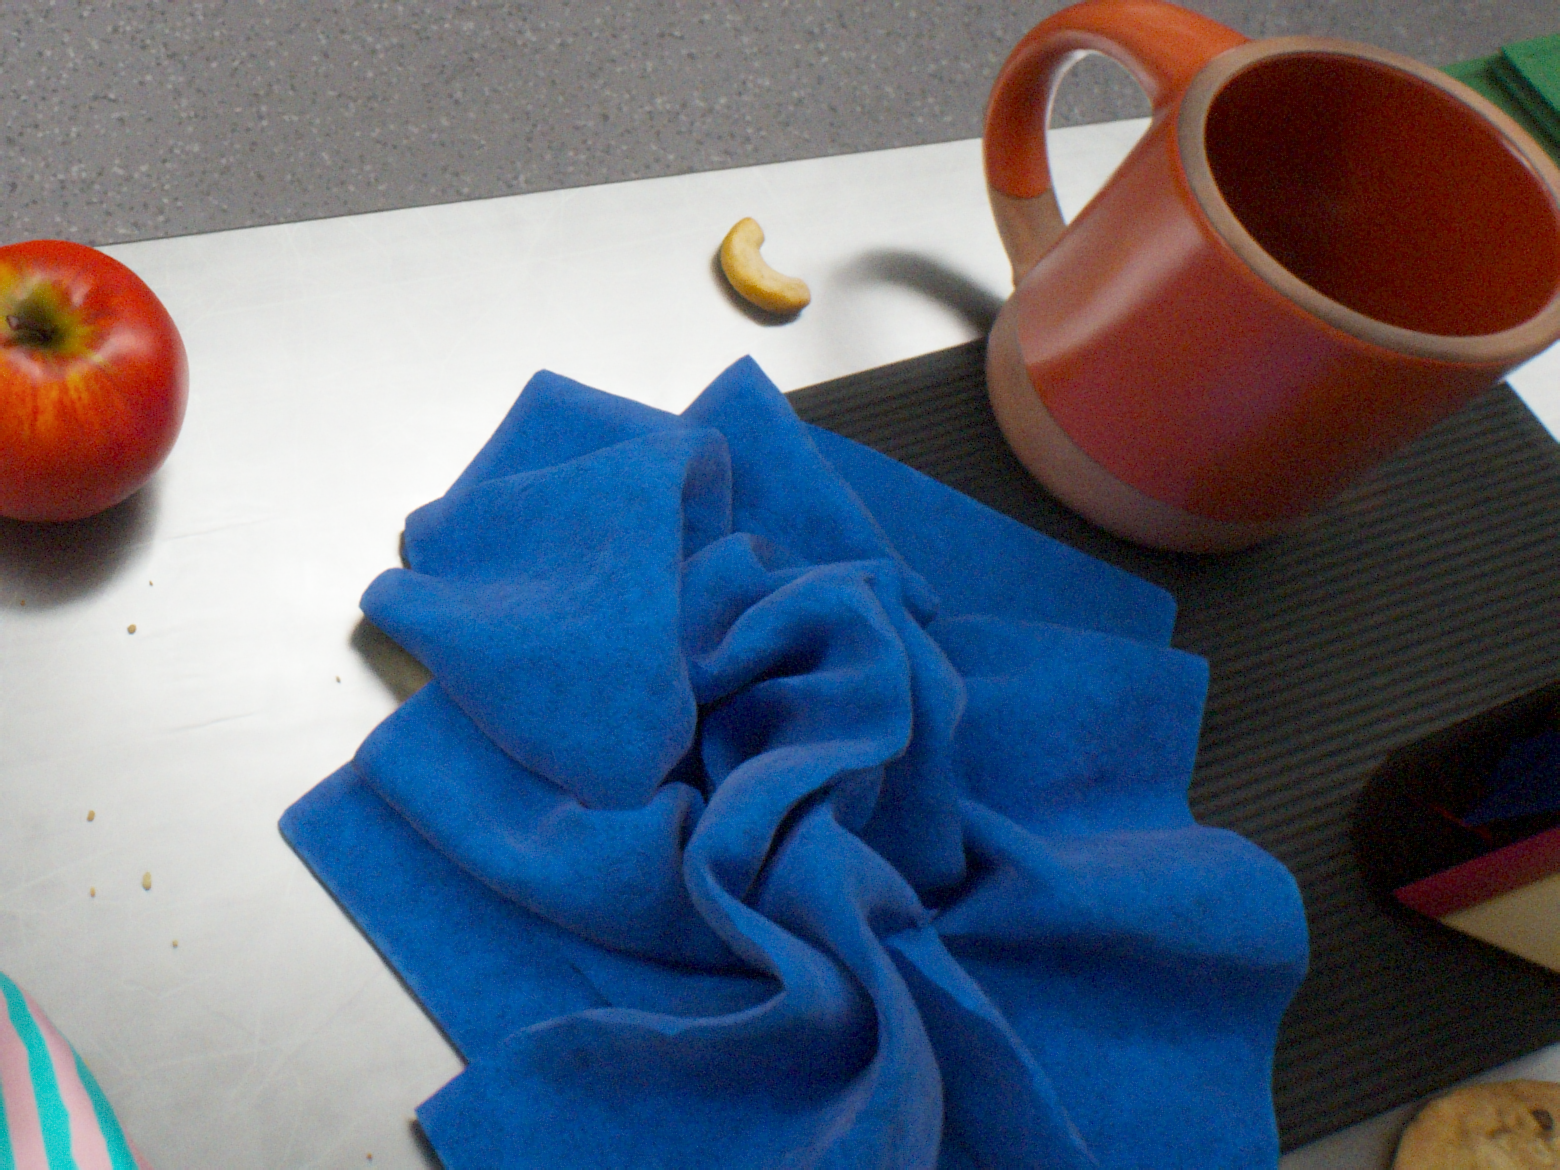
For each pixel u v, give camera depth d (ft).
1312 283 1.444
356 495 1.449
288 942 1.249
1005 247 1.547
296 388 1.503
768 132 5.480
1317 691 1.388
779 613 1.229
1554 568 1.461
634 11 5.734
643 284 1.582
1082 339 1.353
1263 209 1.437
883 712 1.183
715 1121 1.160
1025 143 1.522
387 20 5.653
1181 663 1.312
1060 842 1.288
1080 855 1.250
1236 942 1.184
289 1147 1.176
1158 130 1.283
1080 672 1.310
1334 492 1.333
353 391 1.504
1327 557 1.455
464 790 1.272
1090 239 1.350
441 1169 1.173
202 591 1.394
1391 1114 1.225
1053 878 1.196
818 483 1.388
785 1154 1.117
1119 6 1.379
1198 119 1.255
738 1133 1.151
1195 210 1.218
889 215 1.641
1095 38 1.382
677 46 5.659
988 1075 1.155
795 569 1.317
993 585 1.413
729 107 5.528
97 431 1.282
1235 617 1.420
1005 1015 1.237
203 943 1.245
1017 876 1.220
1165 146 1.259
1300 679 1.393
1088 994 1.242
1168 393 1.293
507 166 5.348
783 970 1.068
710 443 1.359
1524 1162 1.179
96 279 1.334
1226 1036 1.224
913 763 1.221
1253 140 1.383
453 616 1.303
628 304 1.569
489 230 1.606
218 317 1.538
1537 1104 1.210
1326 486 1.312
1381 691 1.391
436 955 1.241
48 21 5.572
